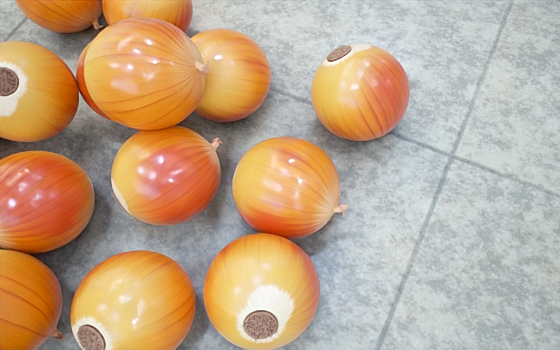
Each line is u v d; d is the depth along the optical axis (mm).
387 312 345
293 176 307
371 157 397
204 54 349
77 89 367
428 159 394
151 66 284
